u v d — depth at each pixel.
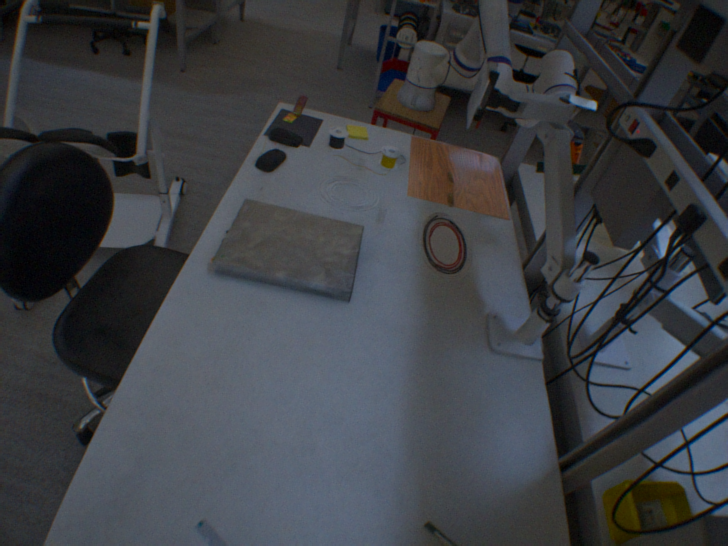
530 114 0.908
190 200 2.340
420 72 1.977
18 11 3.542
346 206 1.271
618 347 1.091
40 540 1.153
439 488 0.770
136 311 1.211
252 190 1.238
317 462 0.759
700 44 0.271
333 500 0.720
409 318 1.032
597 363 1.045
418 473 0.782
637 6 3.331
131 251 1.332
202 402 0.789
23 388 1.462
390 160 1.440
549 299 0.945
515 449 0.852
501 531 0.734
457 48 1.905
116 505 0.637
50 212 0.985
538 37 2.915
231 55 3.726
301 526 0.680
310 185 1.311
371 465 0.775
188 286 0.962
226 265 0.980
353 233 1.135
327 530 0.684
